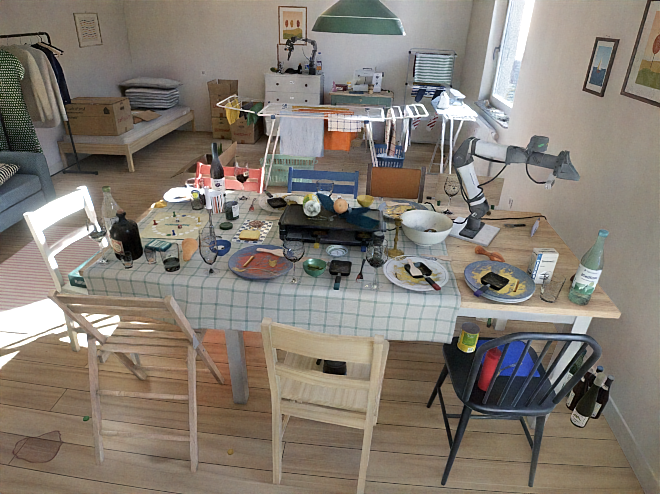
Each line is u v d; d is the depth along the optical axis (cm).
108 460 170.8
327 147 391.2
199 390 206.7
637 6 192.4
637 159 189.9
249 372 218.7
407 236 187.0
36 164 342.6
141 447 177.2
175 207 217.9
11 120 367.9
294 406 148.5
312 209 188.0
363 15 138.2
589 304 153.7
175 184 451.1
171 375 214.4
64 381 206.9
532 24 328.6
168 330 179.3
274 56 594.6
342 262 172.2
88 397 199.1
